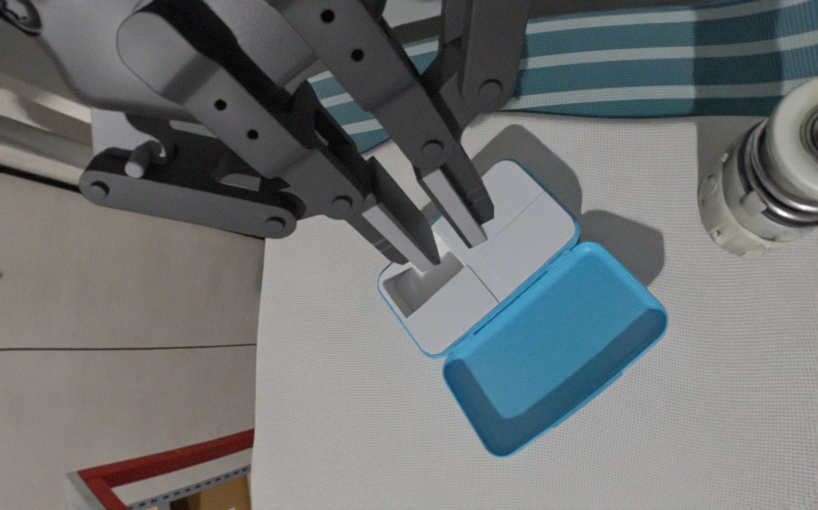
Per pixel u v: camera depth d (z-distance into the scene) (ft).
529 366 0.473
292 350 0.680
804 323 0.349
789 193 0.255
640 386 0.436
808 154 0.225
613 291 0.441
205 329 3.073
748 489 0.350
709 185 0.380
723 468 0.368
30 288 1.755
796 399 0.342
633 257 0.462
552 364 0.456
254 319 3.613
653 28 0.473
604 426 0.449
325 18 0.197
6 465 1.567
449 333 0.506
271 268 0.716
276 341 0.695
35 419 1.718
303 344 0.672
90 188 0.251
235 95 0.214
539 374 0.462
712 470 0.374
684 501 0.383
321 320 0.661
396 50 0.218
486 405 0.487
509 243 0.487
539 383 0.458
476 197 0.357
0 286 1.597
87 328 2.112
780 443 0.343
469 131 0.584
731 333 0.391
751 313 0.382
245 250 3.515
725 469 0.367
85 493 1.121
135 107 0.221
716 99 0.426
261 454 0.674
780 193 0.256
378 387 0.598
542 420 0.439
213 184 0.293
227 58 0.207
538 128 0.537
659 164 0.456
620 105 0.490
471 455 0.520
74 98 0.451
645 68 0.477
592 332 0.441
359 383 0.613
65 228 1.973
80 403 2.006
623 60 0.492
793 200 0.249
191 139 0.315
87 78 0.194
